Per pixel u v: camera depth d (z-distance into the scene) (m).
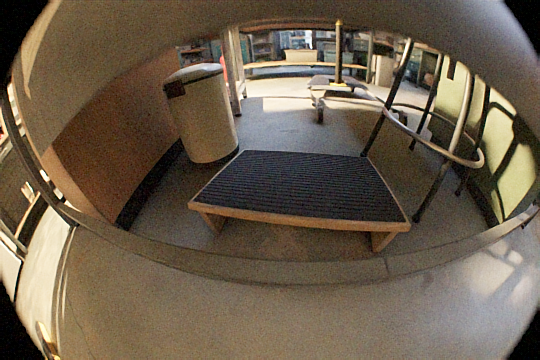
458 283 0.190
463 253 0.129
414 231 0.331
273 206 0.294
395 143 0.632
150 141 0.478
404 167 0.511
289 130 0.747
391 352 0.147
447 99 0.430
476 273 0.178
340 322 0.222
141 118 0.418
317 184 0.350
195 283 0.295
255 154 0.516
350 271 0.160
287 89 1.373
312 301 0.262
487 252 0.196
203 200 0.309
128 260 0.318
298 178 0.377
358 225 0.246
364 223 0.246
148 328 0.197
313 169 0.413
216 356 0.181
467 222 0.296
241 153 0.534
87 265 0.273
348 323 0.218
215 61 3.924
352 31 1.653
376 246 0.301
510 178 0.152
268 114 0.918
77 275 0.231
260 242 0.366
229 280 0.176
